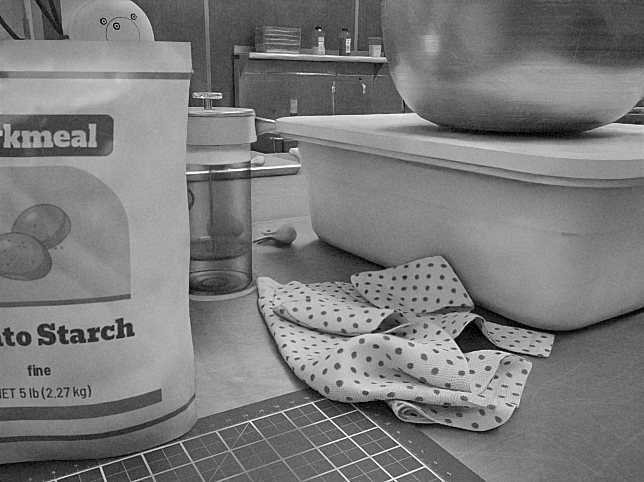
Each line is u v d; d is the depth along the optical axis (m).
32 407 0.366
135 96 0.360
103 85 0.358
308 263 0.806
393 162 0.693
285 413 0.441
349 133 0.711
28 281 0.353
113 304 0.363
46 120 0.351
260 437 0.411
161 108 0.366
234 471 0.376
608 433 0.431
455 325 0.579
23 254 0.351
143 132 0.363
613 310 0.604
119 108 0.356
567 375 0.513
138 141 0.362
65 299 0.356
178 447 0.399
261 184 1.387
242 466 0.381
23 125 0.348
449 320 0.597
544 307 0.573
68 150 0.353
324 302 0.602
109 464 0.381
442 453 0.398
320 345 0.545
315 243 0.903
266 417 0.435
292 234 0.882
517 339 0.575
